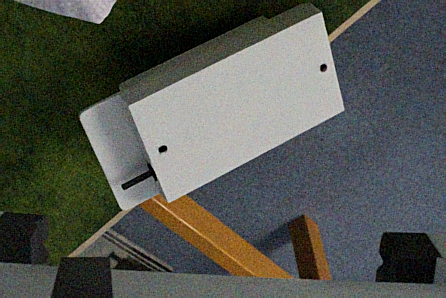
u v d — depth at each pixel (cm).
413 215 155.7
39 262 16.8
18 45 37.1
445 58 135.5
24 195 42.2
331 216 154.4
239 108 35.0
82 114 33.1
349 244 158.9
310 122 37.1
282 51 34.7
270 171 147.1
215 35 37.5
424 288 12.0
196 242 107.7
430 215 156.0
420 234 16.9
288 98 35.9
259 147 36.4
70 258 12.4
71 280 10.8
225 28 37.3
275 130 36.4
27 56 37.4
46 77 38.2
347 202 152.6
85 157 41.0
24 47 37.2
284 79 35.4
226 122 35.0
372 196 152.1
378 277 17.4
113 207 43.0
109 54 37.7
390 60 135.1
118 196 35.7
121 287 11.5
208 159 35.5
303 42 34.9
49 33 36.8
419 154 147.1
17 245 15.6
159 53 37.8
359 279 164.9
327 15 37.2
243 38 34.5
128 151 34.9
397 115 141.7
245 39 34.4
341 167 147.6
